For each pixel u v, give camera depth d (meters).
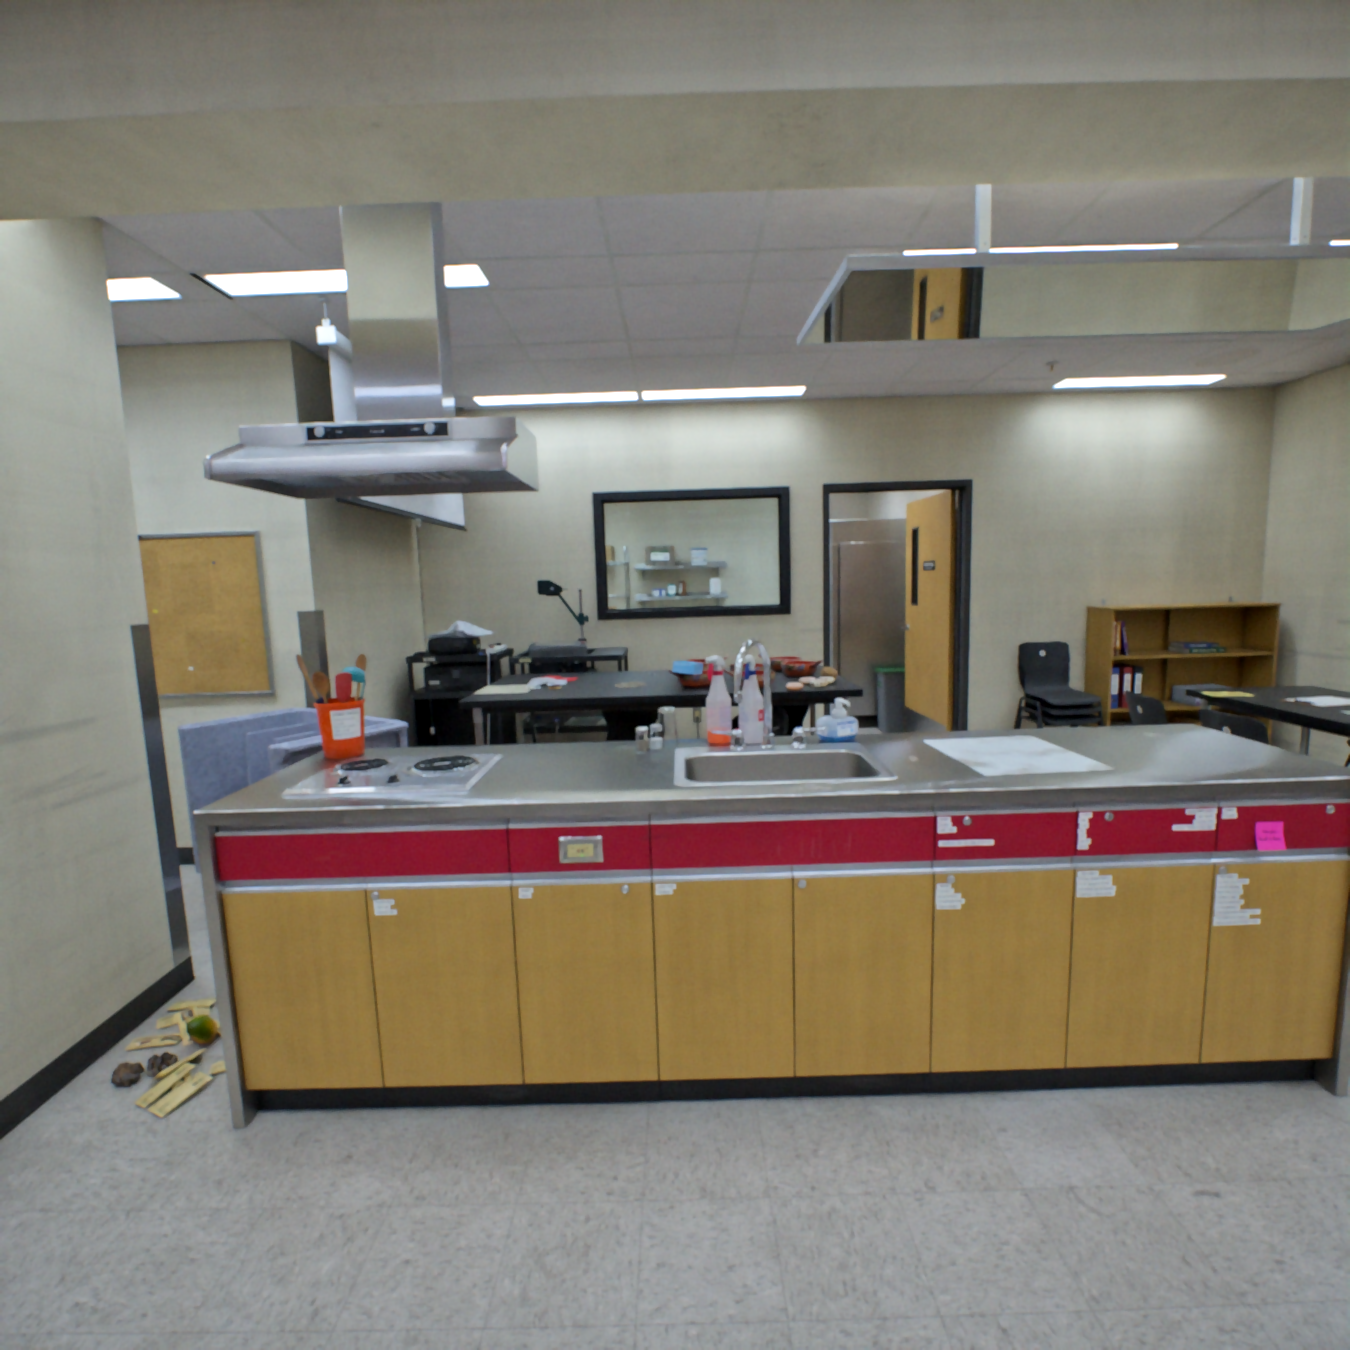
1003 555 5.504
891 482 5.423
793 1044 2.038
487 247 2.806
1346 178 2.455
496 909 1.987
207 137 1.478
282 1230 1.718
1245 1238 1.616
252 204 1.742
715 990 2.017
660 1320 1.483
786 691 3.785
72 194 1.666
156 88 1.395
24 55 1.387
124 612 2.571
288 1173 1.889
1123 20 1.378
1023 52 1.386
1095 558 5.506
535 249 2.835
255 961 2.007
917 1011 2.025
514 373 4.480
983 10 1.376
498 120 1.460
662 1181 1.833
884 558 7.028
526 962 2.007
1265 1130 1.927
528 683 4.408
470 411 5.371
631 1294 1.540
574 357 4.203
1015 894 1.980
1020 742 2.416
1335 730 3.472
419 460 1.881
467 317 3.524
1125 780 1.954
